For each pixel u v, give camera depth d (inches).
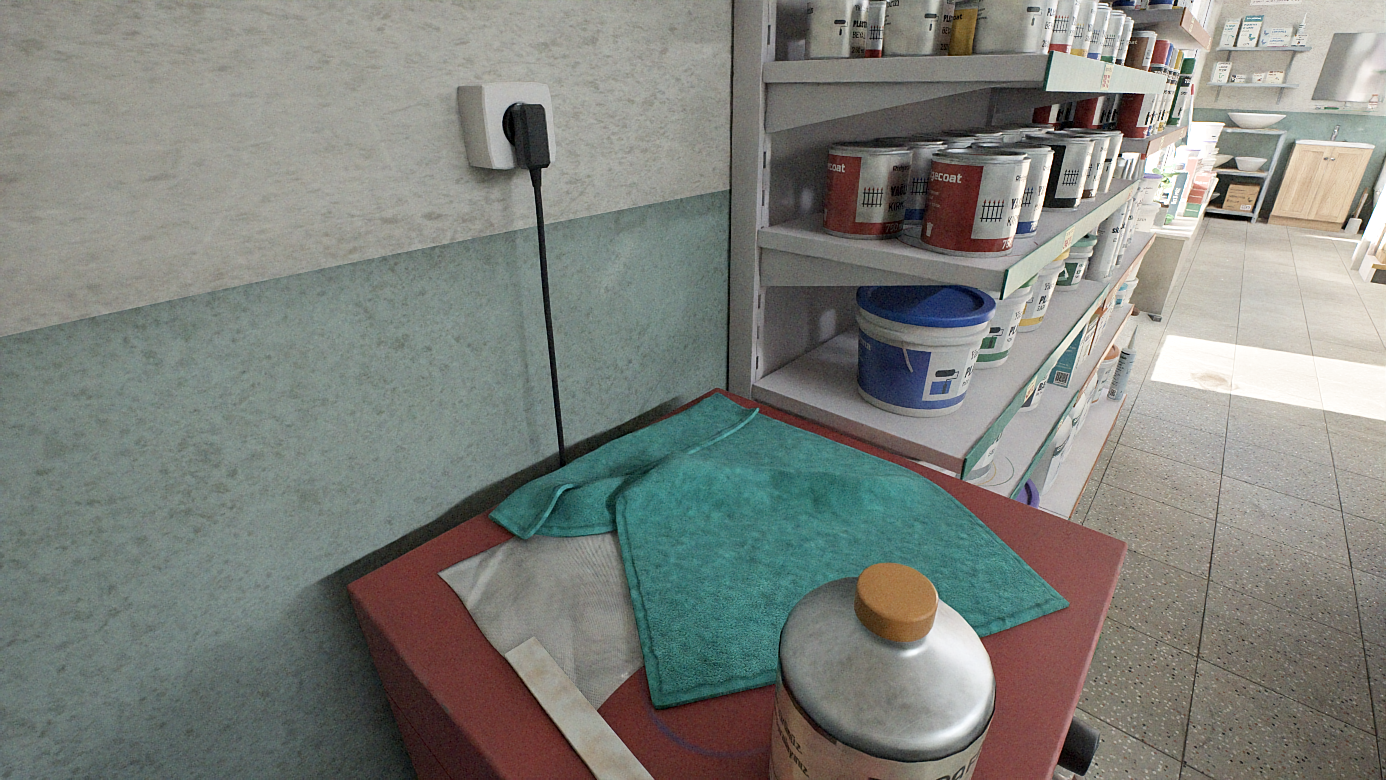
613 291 28.80
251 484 19.13
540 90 21.21
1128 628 58.32
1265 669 53.50
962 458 29.29
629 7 24.87
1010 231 26.95
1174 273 136.38
